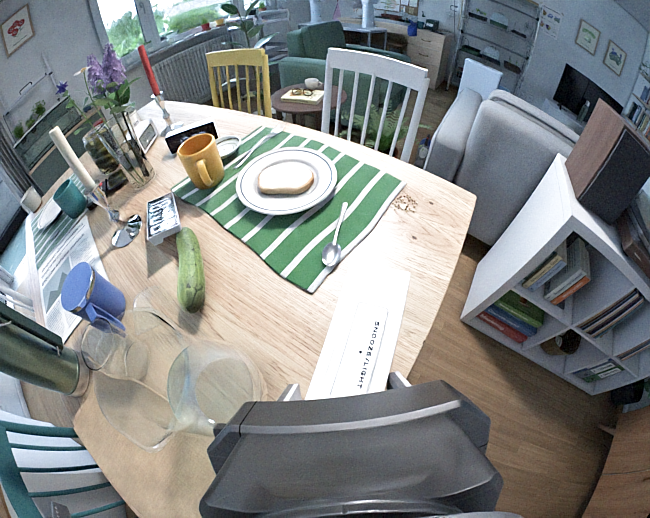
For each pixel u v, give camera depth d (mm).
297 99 1193
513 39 1688
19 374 136
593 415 652
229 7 937
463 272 1206
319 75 1438
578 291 658
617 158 277
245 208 457
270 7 2256
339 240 412
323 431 76
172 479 212
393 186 476
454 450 52
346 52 689
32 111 808
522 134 647
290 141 570
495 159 791
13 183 835
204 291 347
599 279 539
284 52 2004
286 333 336
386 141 1315
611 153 287
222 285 377
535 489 541
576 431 643
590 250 648
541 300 693
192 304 319
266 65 814
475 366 950
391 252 400
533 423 749
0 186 1237
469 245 1294
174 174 536
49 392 787
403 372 302
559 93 1656
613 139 267
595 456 492
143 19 1222
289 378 303
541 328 837
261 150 555
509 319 900
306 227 428
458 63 2441
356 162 517
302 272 383
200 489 210
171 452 235
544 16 1138
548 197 595
